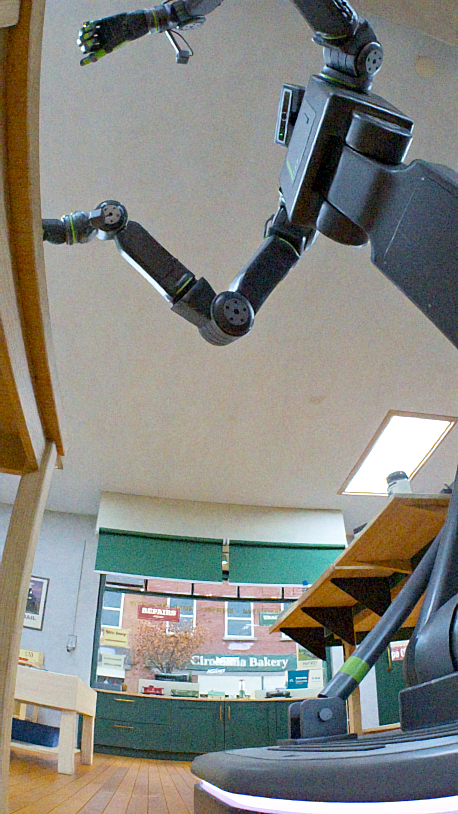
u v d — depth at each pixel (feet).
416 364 10.795
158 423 12.443
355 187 2.338
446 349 10.406
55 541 15.595
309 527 15.470
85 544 15.768
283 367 10.908
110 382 11.269
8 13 1.028
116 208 2.585
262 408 11.990
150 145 6.981
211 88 6.239
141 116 6.569
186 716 10.811
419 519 3.744
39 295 2.138
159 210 7.940
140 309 9.634
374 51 2.202
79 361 10.730
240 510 15.528
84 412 12.118
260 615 14.436
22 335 2.233
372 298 9.386
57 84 5.977
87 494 15.361
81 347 10.402
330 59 2.367
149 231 8.262
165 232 8.289
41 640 13.069
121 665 13.376
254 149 7.072
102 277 9.002
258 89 6.250
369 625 6.496
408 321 9.814
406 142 2.159
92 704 6.699
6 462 2.844
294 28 5.409
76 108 6.354
